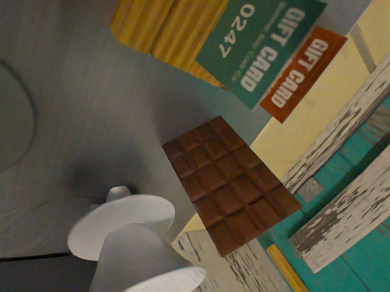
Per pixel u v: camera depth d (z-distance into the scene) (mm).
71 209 227
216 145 207
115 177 225
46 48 126
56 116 157
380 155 307
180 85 189
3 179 168
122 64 155
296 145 365
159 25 117
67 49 132
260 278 388
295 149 373
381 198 298
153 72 170
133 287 141
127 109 181
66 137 172
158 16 113
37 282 224
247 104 106
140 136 206
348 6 187
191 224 381
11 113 134
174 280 225
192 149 214
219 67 124
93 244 211
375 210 302
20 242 223
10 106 131
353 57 276
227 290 333
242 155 194
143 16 110
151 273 152
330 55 107
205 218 167
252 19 110
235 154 200
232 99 228
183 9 116
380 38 276
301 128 335
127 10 111
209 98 213
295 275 374
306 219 394
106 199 241
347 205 332
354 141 351
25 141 151
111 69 154
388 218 301
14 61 122
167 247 189
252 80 106
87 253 219
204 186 187
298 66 120
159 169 248
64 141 173
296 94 119
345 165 358
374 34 264
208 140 217
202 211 171
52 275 239
